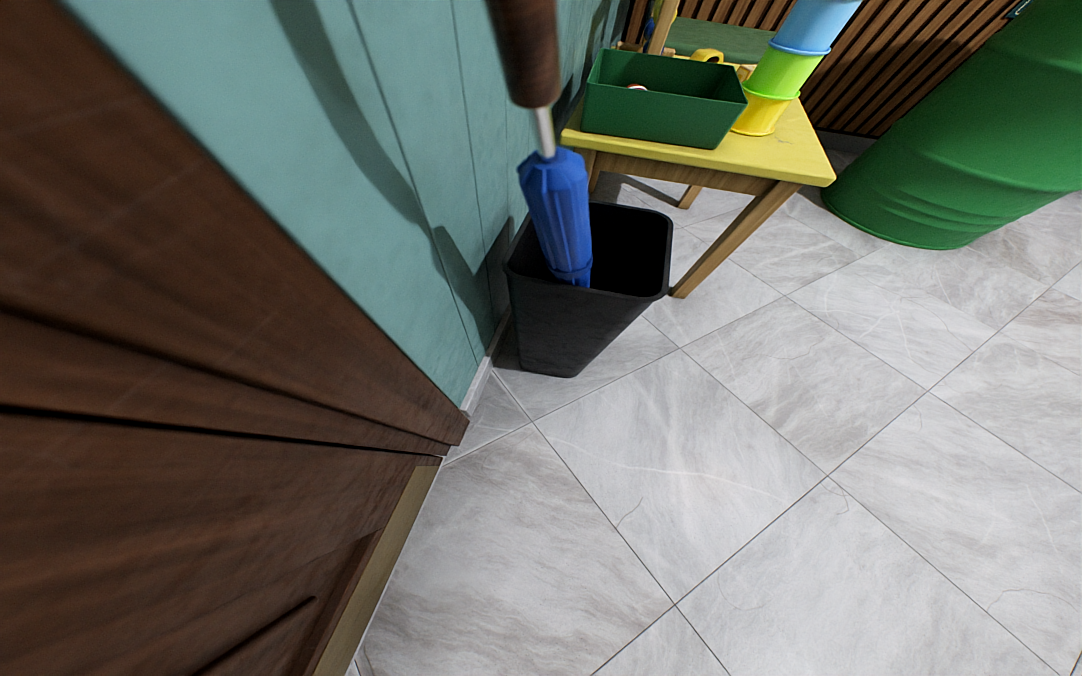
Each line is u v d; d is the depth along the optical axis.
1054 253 1.280
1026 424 0.822
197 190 0.100
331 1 0.132
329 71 0.140
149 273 0.095
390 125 0.188
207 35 0.098
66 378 0.098
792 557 0.616
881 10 1.194
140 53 0.086
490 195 0.397
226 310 0.120
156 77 0.091
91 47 0.073
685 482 0.680
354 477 0.307
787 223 1.262
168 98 0.094
